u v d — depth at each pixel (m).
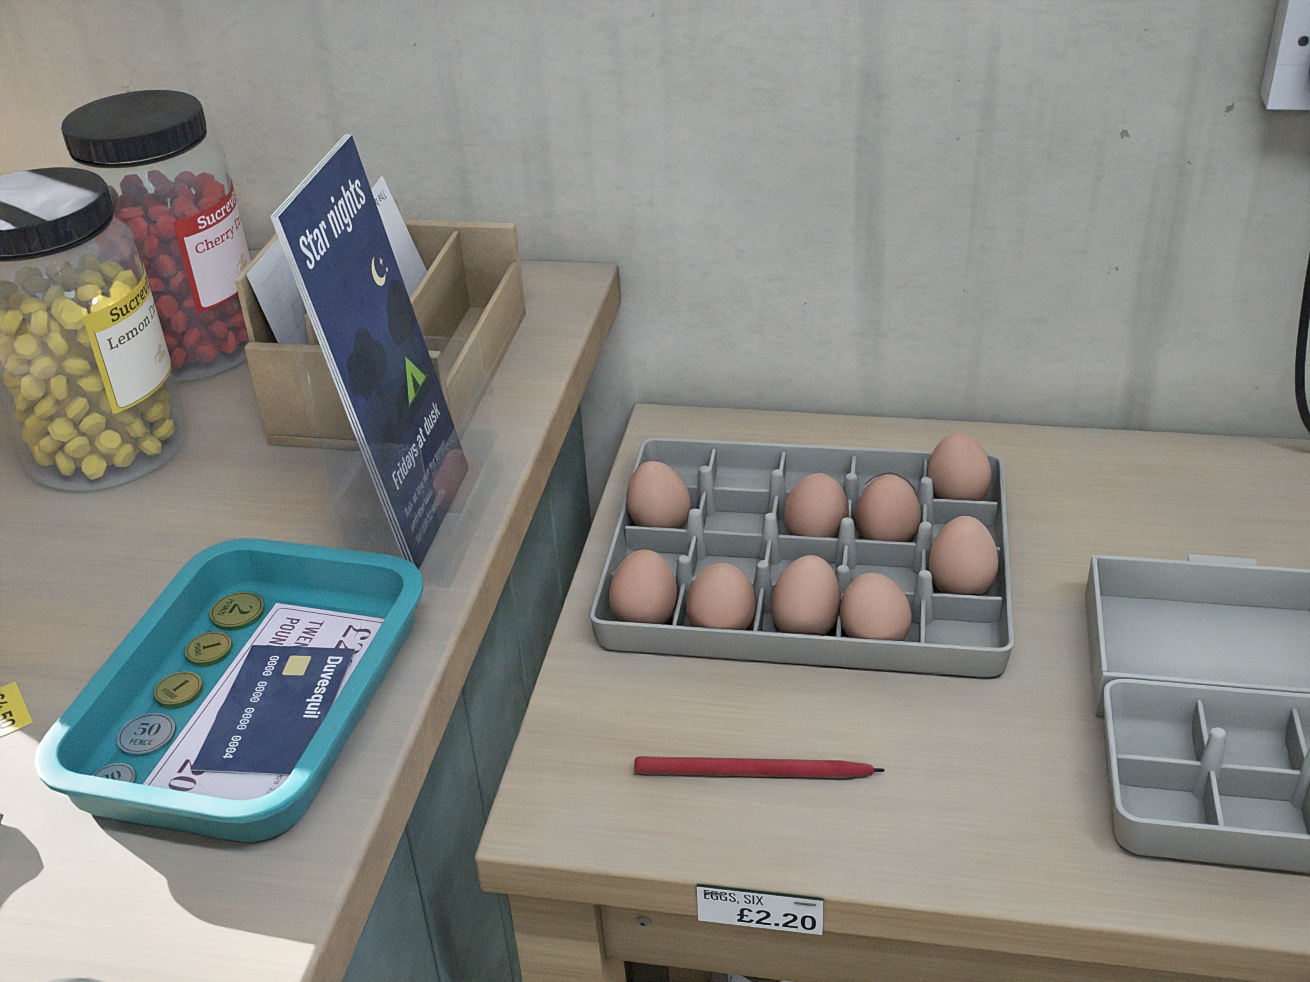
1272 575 0.879
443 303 0.957
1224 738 0.753
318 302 0.696
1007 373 1.073
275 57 1.032
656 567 0.882
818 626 0.874
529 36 0.989
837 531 0.952
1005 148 0.974
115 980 0.580
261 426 0.915
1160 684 0.808
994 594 0.921
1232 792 0.775
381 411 0.752
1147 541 0.965
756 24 0.956
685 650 0.889
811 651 0.872
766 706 0.857
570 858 0.771
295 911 0.603
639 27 0.972
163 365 0.864
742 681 0.876
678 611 0.895
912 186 1.002
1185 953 0.718
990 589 0.927
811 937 0.803
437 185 1.068
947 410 1.101
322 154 1.071
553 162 1.041
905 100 0.968
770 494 0.992
